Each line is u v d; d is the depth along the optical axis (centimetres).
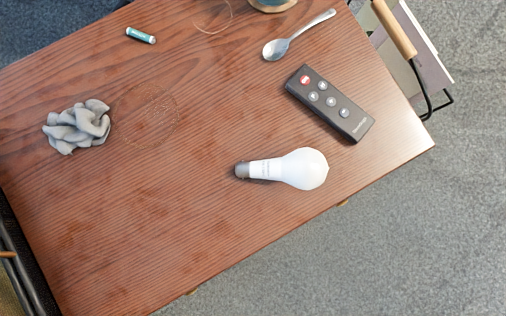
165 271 44.2
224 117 46.7
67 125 46.1
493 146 96.8
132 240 44.7
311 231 93.8
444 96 98.6
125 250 44.5
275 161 42.6
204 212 45.2
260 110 46.8
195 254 44.5
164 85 47.3
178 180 45.7
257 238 44.8
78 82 47.3
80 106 46.2
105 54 47.8
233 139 46.4
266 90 47.2
